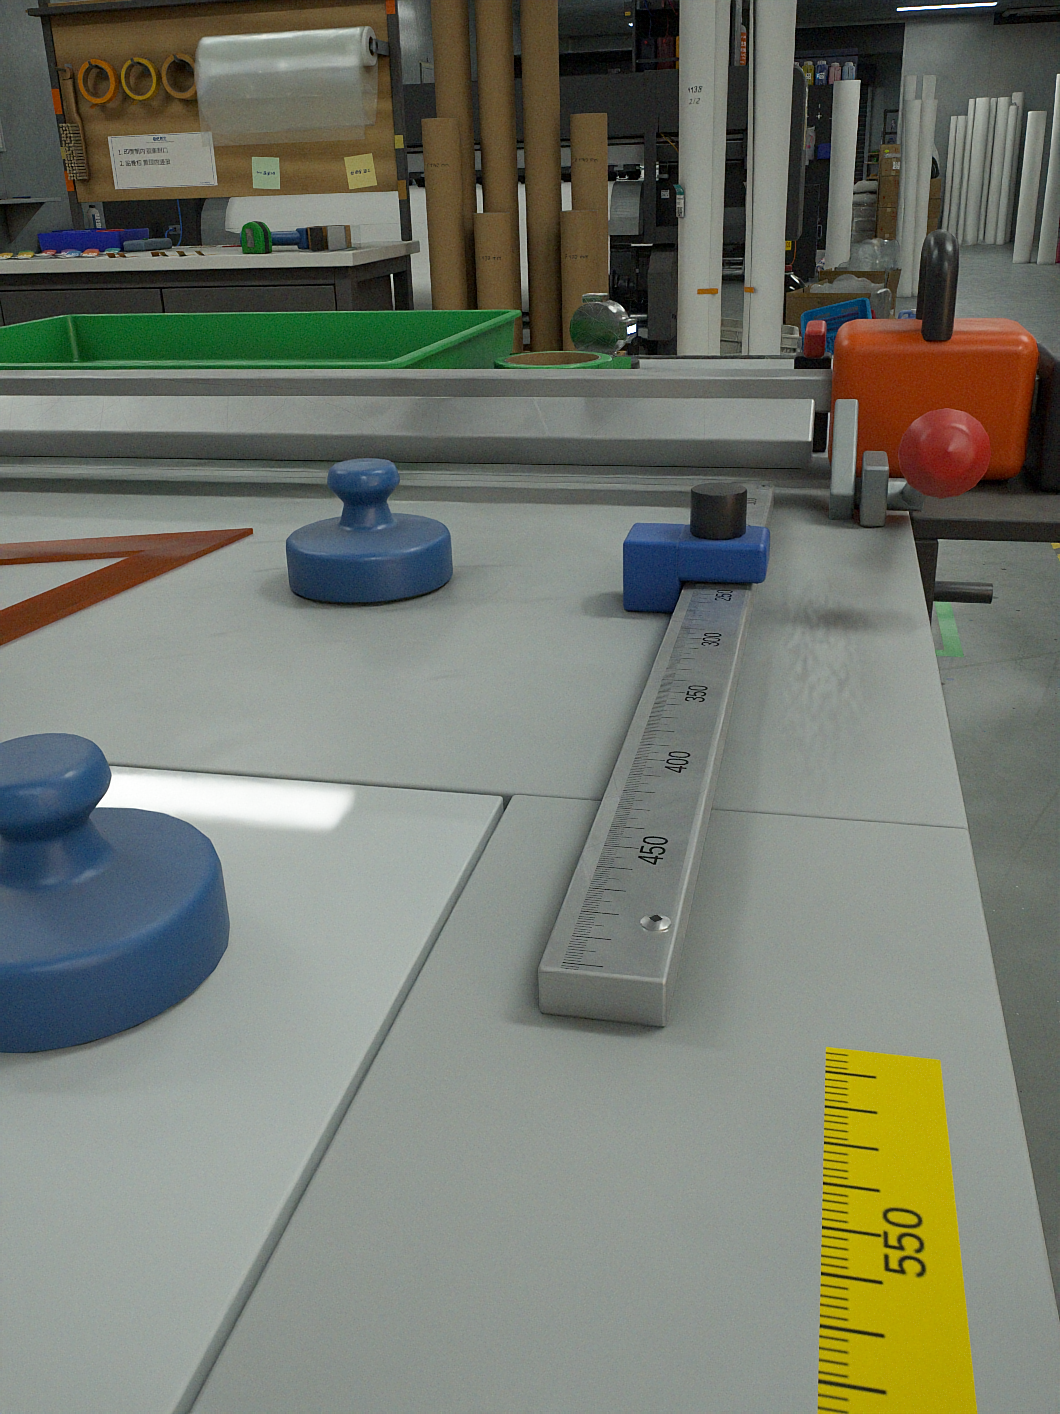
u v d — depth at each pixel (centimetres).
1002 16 1661.2
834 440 63.4
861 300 540.3
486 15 290.4
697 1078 24.5
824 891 30.6
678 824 31.4
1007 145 1645.1
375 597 52.2
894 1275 19.9
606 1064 25.0
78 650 48.5
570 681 43.9
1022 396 65.3
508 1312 19.6
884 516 60.8
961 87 1695.7
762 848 32.7
